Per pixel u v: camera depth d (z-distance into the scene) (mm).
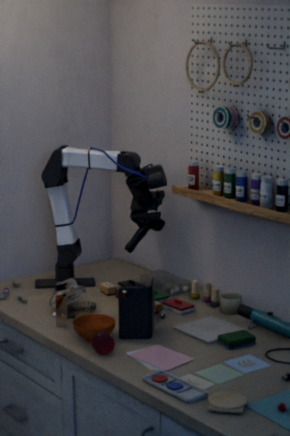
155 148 2993
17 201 3000
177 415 2045
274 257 2618
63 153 2793
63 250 2874
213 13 2612
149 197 2830
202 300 2782
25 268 3072
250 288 2722
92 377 2364
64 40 2990
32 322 2589
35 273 3102
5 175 2952
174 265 3006
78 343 2432
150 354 2348
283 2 2434
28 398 2701
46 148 3031
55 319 2614
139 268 3111
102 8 3059
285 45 2405
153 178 2765
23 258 3059
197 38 2686
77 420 2480
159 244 3055
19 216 3017
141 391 2148
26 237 3051
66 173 2871
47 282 2923
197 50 2695
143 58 2971
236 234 2736
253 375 2222
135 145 3079
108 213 3250
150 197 2835
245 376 2216
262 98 2507
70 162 2801
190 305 2676
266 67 2476
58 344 2435
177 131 2887
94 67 3088
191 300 2782
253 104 2540
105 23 3079
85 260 3227
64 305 2548
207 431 1964
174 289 2856
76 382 2450
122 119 3117
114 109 3146
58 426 2564
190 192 2663
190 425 2011
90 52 3065
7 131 2924
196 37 2689
